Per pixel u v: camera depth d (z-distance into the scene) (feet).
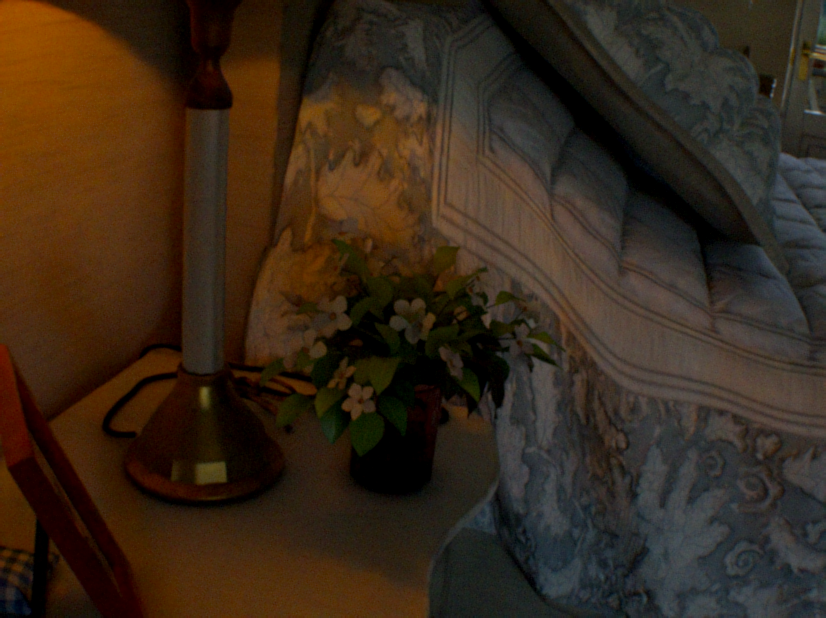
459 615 3.627
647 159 3.641
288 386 2.674
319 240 3.199
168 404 2.303
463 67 3.197
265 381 2.094
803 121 13.658
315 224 3.191
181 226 3.390
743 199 3.317
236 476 2.280
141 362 3.010
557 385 3.135
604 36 3.484
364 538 2.162
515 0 3.533
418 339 2.140
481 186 3.086
